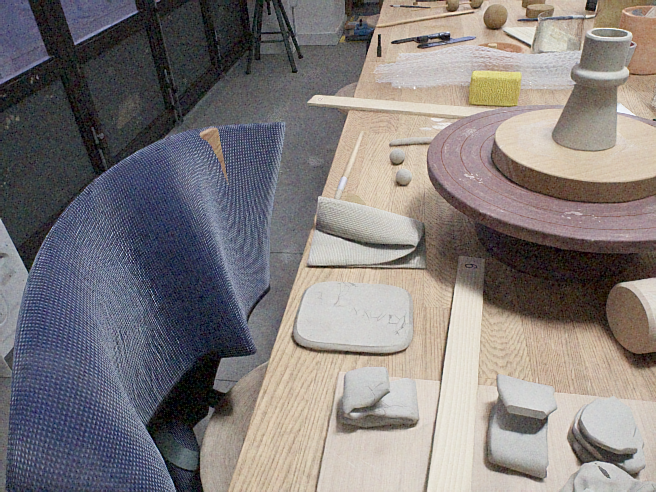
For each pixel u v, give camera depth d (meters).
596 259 0.519
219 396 0.779
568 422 0.379
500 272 0.538
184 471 0.760
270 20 3.923
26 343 0.350
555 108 0.632
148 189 0.544
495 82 0.870
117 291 0.501
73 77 1.979
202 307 0.603
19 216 1.765
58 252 0.424
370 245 0.580
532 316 0.484
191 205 0.572
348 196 0.667
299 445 0.390
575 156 0.484
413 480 0.350
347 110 1.598
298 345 0.472
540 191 0.476
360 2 5.157
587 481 0.304
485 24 1.293
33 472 0.310
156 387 0.591
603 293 0.503
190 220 0.571
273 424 0.406
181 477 0.760
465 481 0.335
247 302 0.742
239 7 3.799
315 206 2.187
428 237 0.595
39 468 0.314
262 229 0.776
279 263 1.884
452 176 0.512
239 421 0.705
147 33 2.532
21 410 0.318
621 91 0.915
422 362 0.448
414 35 1.289
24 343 0.349
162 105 2.719
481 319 0.485
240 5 3.793
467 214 0.476
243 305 0.721
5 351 1.473
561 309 0.489
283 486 0.365
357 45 4.103
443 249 0.575
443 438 0.363
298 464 0.378
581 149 0.490
